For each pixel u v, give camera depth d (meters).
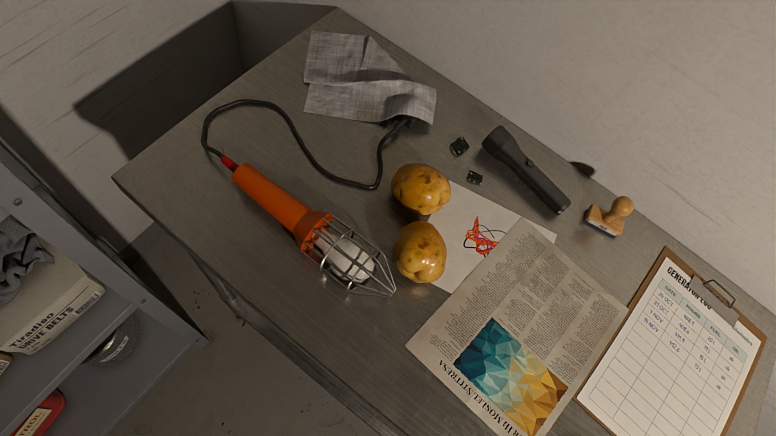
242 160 0.675
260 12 1.031
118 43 0.885
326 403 1.322
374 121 0.737
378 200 0.679
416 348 0.589
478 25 0.690
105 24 0.831
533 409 0.576
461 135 0.756
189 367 1.307
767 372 0.646
